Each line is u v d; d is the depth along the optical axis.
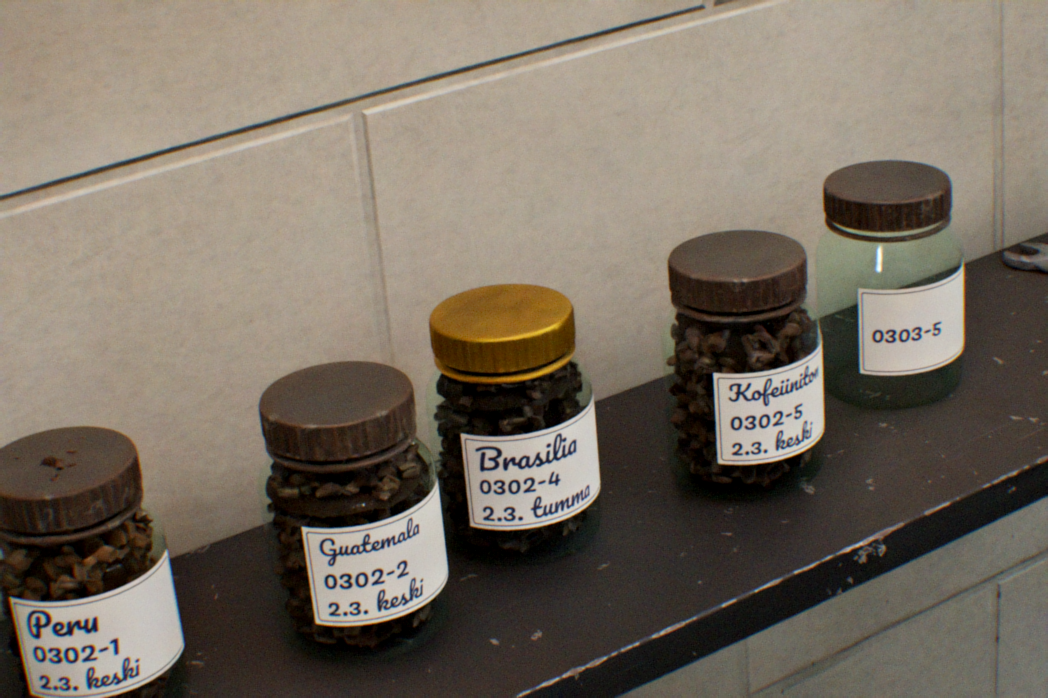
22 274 0.876
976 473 0.961
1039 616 1.333
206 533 0.964
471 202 0.993
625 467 0.998
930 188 1.000
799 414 0.943
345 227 0.958
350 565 0.835
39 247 0.876
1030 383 1.042
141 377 0.922
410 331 0.995
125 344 0.913
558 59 0.997
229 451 0.958
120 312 0.907
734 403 0.933
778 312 0.927
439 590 0.865
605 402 1.064
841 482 0.965
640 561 0.916
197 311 0.928
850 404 1.038
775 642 1.199
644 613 0.876
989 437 0.993
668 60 1.034
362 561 0.835
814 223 1.120
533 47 0.987
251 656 0.870
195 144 0.904
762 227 1.100
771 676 1.206
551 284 1.034
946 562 1.264
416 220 0.979
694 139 1.057
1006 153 1.189
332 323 0.969
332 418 0.823
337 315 0.970
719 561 0.910
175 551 0.957
